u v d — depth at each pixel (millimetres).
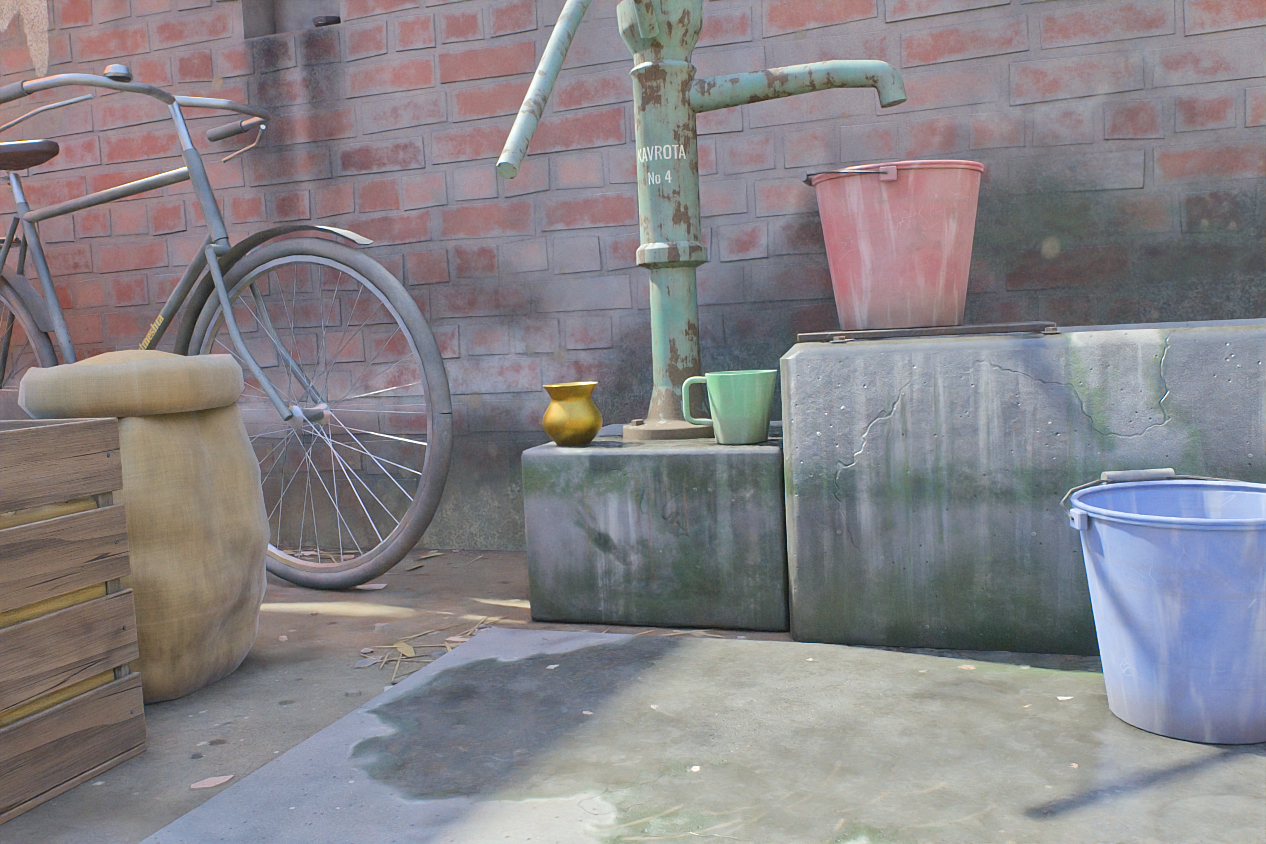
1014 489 1548
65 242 2827
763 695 1436
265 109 2585
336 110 2527
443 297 2482
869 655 1583
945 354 1561
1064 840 1002
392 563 2100
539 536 1853
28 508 1228
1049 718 1303
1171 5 1952
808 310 2215
